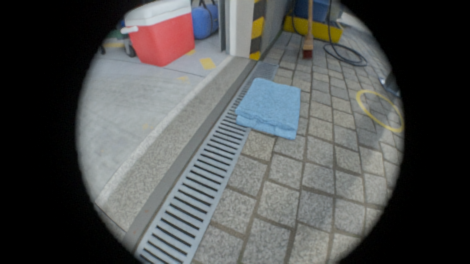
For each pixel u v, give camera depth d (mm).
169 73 798
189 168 448
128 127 539
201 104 638
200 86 724
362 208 380
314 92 740
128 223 333
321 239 333
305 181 437
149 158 460
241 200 396
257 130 563
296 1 1316
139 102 634
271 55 1004
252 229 352
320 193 418
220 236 338
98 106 612
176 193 397
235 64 887
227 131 548
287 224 361
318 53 1104
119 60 932
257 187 423
